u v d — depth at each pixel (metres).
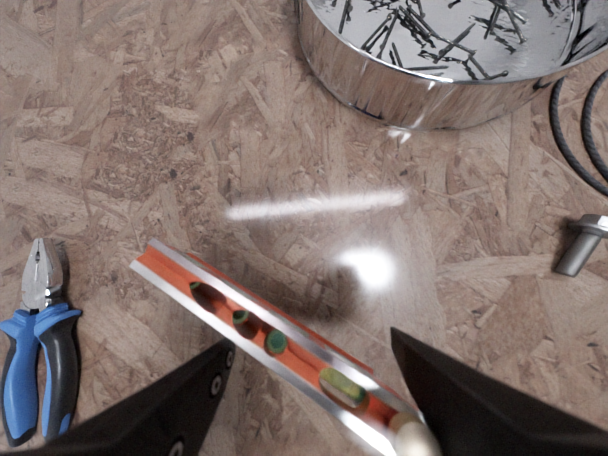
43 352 0.205
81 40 0.254
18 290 0.216
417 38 0.218
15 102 0.248
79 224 0.221
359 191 0.205
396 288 0.190
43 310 0.189
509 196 0.194
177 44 0.243
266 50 0.234
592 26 0.193
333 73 0.196
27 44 0.259
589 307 0.177
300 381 0.081
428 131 0.206
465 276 0.187
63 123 0.240
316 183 0.209
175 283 0.100
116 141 0.232
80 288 0.212
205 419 0.075
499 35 0.212
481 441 0.052
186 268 0.101
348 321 0.189
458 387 0.058
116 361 0.199
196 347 0.196
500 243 0.189
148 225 0.216
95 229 0.219
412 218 0.197
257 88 0.228
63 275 0.215
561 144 0.194
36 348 0.201
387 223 0.199
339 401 0.081
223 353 0.088
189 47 0.242
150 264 0.104
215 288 0.103
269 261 0.202
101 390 0.197
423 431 0.066
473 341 0.180
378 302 0.190
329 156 0.212
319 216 0.204
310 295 0.195
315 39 0.187
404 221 0.198
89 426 0.051
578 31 0.207
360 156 0.209
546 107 0.203
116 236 0.217
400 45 0.218
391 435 0.070
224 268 0.204
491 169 0.198
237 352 0.192
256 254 0.204
